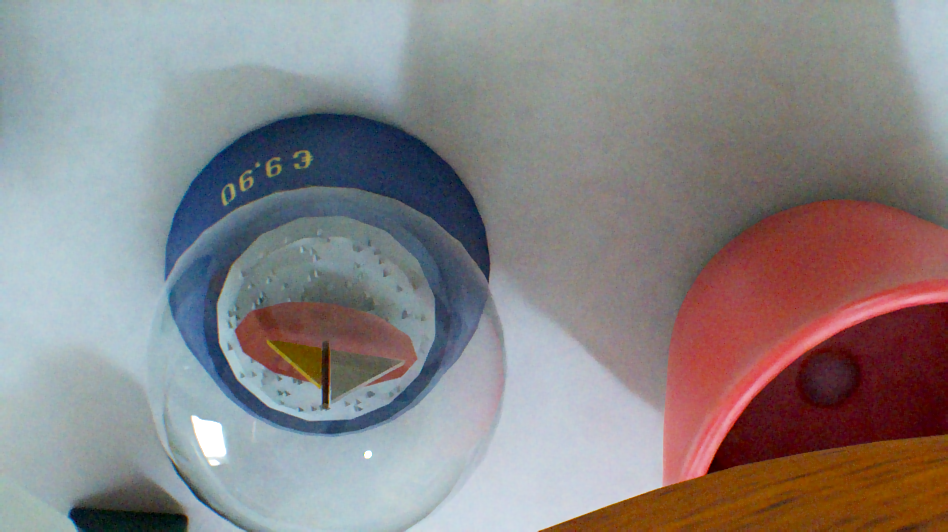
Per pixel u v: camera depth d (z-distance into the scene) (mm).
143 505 435
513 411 437
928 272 334
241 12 393
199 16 392
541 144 412
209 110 401
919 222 391
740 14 406
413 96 405
